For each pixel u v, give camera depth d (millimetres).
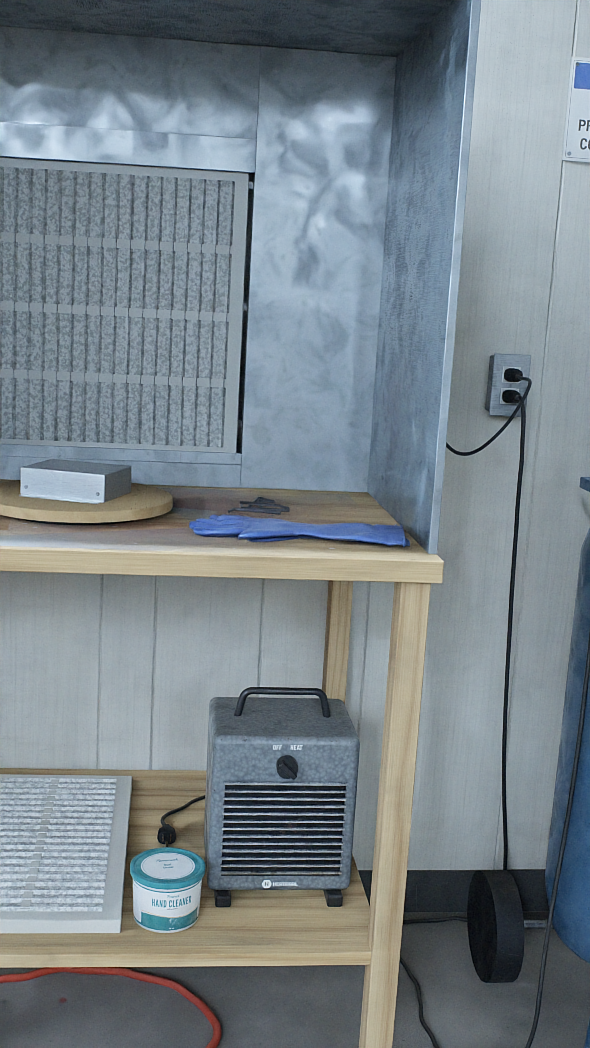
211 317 1868
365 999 1614
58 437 1885
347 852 1694
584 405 2130
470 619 2192
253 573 1427
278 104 1810
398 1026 1930
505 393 2036
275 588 2139
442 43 1501
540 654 2222
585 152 2033
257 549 1459
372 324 1895
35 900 1626
